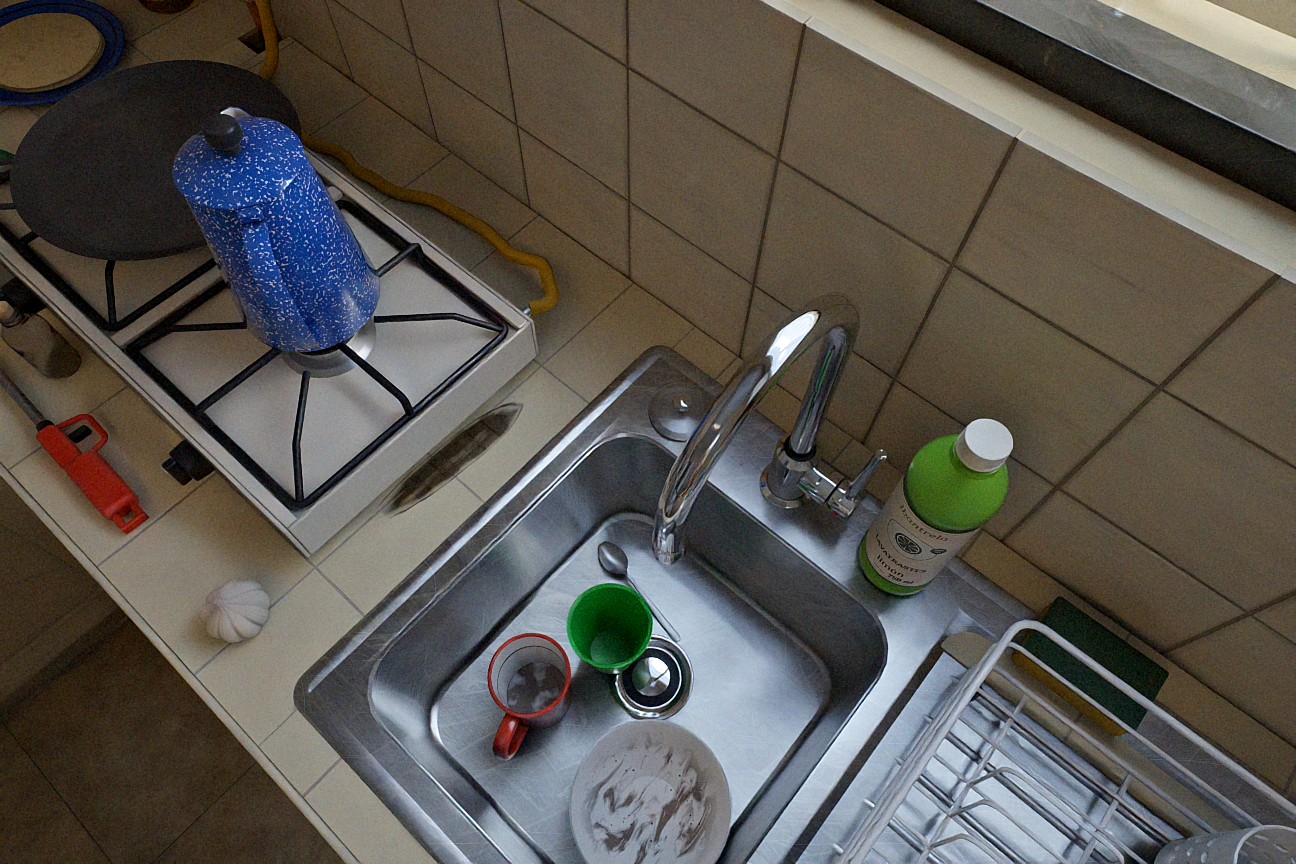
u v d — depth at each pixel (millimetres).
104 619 1654
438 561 818
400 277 893
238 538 831
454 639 879
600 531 1009
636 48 716
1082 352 615
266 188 665
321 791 726
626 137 811
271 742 744
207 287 877
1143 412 615
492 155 1013
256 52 1204
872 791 733
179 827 1531
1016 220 576
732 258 823
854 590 810
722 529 906
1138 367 591
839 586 814
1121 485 679
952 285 654
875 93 584
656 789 869
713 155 740
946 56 573
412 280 891
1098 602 802
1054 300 600
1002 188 567
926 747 677
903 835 715
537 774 882
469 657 933
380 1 950
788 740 900
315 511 761
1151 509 675
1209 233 502
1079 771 742
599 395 907
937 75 566
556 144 901
